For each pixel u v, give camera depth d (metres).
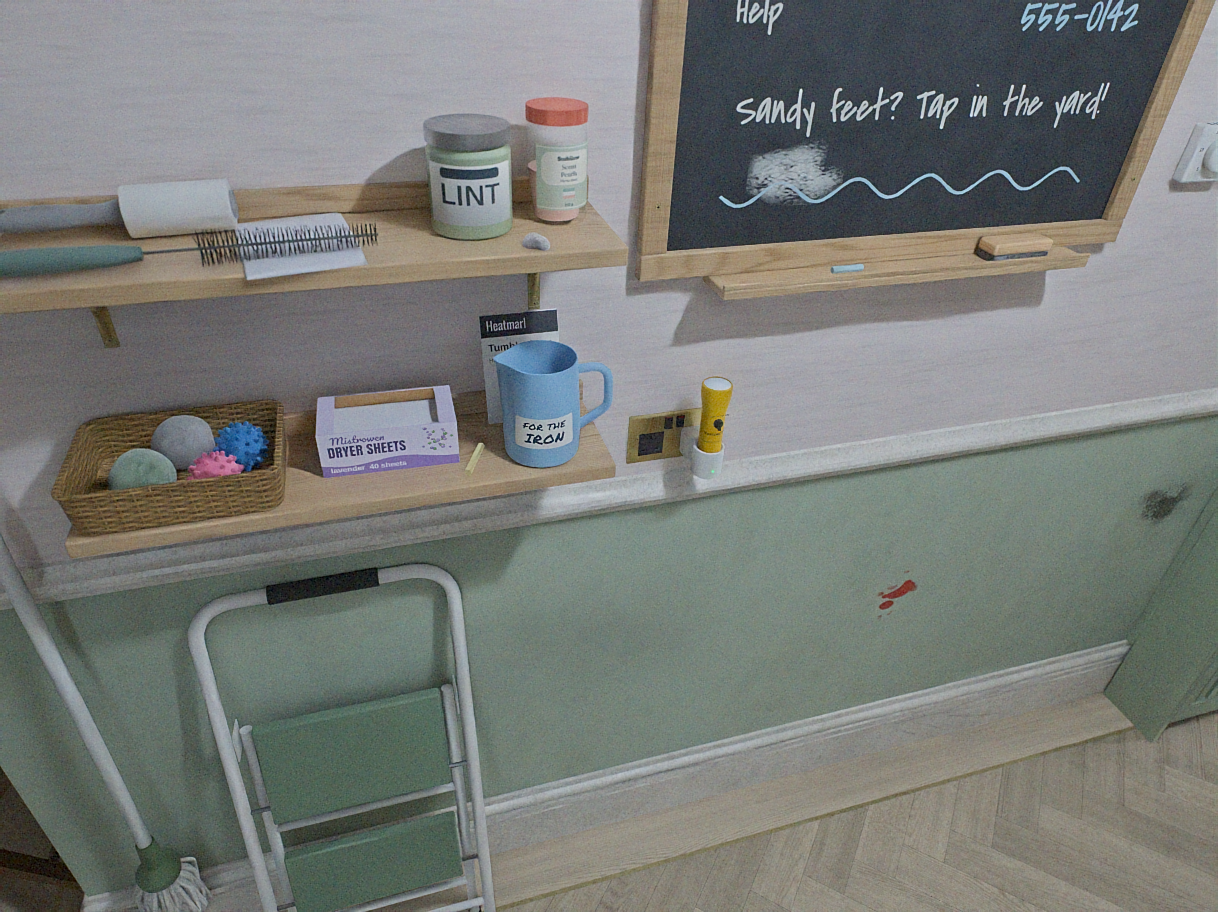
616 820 1.831
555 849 1.774
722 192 1.037
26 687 1.171
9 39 0.752
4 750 1.225
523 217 0.928
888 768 1.975
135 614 1.155
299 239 0.795
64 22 0.756
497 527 1.247
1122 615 2.022
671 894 1.705
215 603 1.165
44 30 0.755
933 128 1.074
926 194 1.130
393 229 0.879
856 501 1.477
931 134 1.079
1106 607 1.975
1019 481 1.586
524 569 1.329
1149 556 1.897
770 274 1.104
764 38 0.942
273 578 1.190
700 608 1.519
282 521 0.932
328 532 1.160
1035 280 1.298
